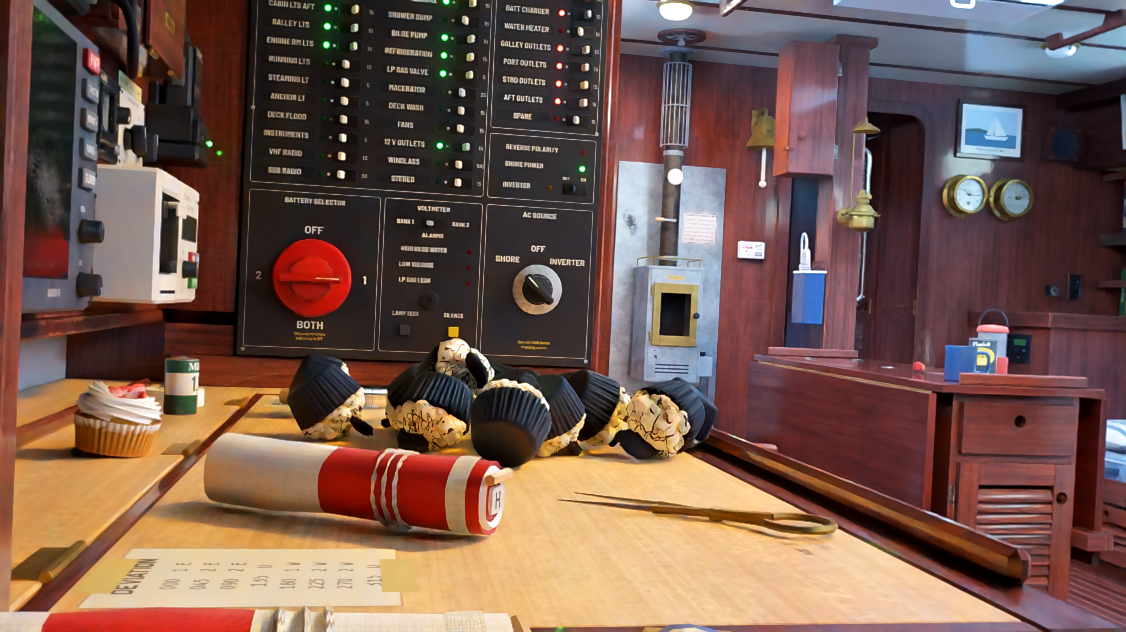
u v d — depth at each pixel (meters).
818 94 3.858
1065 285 4.752
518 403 0.841
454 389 0.920
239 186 1.421
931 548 0.628
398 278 1.460
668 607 0.479
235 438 0.645
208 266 1.416
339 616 0.303
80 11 0.900
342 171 1.436
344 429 0.960
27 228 0.713
